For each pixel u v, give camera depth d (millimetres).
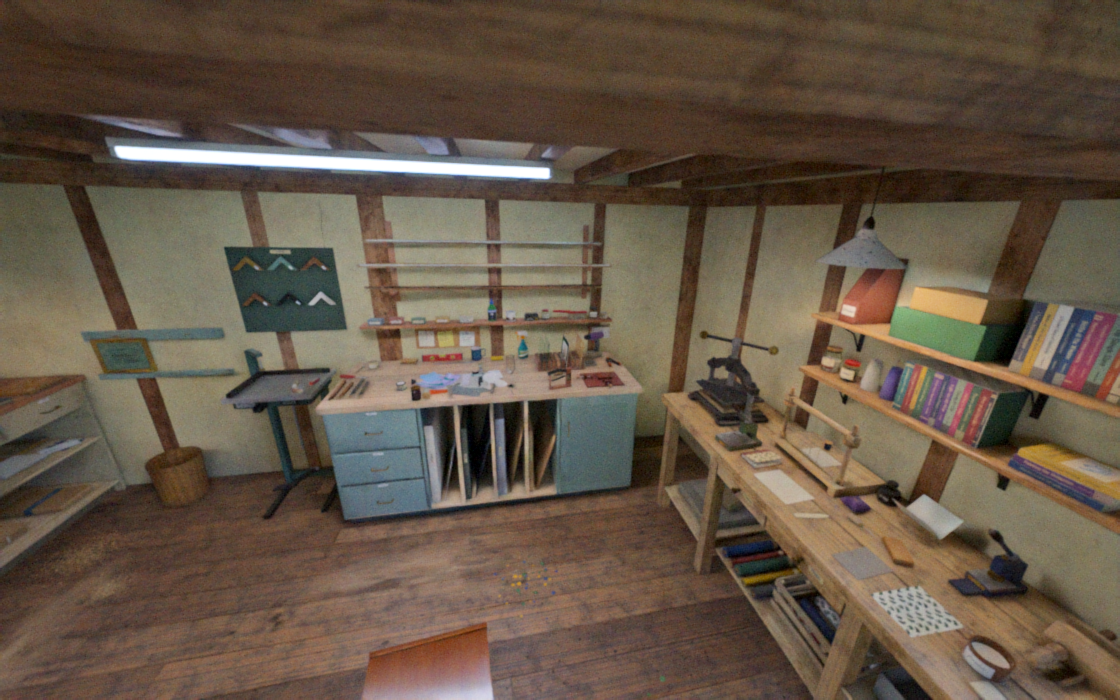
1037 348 1153
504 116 256
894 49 200
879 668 1605
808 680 1647
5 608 2050
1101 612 1173
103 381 2707
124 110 269
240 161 1415
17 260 2399
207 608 2079
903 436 1723
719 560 2458
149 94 227
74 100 246
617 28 176
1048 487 1134
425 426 2525
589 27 174
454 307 3035
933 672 1052
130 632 1953
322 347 2931
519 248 2990
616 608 2140
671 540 2599
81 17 150
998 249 1371
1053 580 1272
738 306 2839
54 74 196
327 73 183
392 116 265
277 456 3131
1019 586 1275
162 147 1350
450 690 1284
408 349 3068
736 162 1684
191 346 2749
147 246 2510
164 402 2831
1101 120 259
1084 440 1191
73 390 2582
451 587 2233
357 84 198
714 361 2516
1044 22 212
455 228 2851
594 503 2912
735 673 1850
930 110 235
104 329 2609
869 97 223
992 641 1075
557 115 249
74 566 2296
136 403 2795
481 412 3318
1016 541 1360
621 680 1810
